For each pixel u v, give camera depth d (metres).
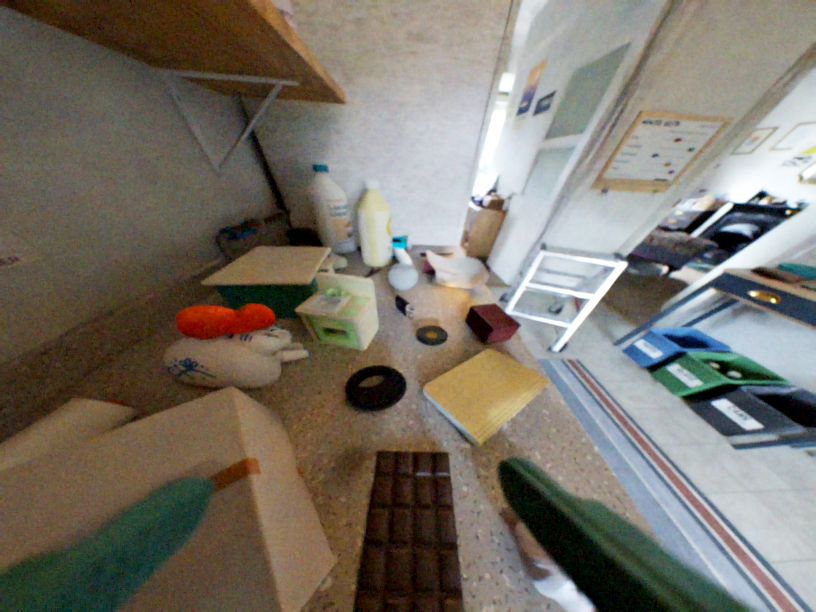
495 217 2.374
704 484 0.854
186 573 0.090
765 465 0.924
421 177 0.621
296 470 0.183
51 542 0.096
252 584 0.089
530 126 2.104
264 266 0.349
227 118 0.482
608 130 1.239
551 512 0.059
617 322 1.794
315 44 0.429
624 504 0.185
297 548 0.119
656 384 1.264
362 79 0.468
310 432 0.222
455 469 0.201
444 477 0.193
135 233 0.321
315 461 0.201
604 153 1.296
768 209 2.568
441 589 0.141
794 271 0.909
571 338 1.586
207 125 0.433
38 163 0.235
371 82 0.472
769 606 0.610
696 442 0.992
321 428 0.226
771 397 1.050
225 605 0.084
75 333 0.254
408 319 0.395
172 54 0.290
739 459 0.939
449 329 0.377
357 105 0.500
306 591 0.104
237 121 0.510
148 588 0.087
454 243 0.798
